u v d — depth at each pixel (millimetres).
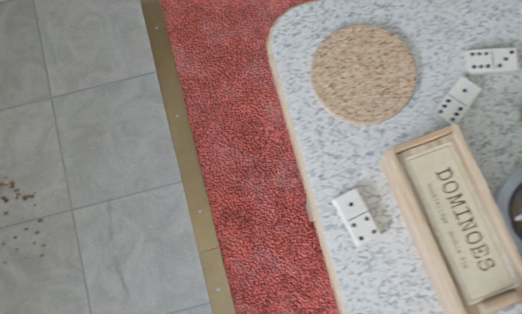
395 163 564
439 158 569
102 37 1460
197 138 1396
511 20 648
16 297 1313
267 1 1478
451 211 556
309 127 622
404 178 561
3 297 1313
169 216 1351
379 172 610
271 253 1329
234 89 1424
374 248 591
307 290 1309
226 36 1457
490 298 530
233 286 1313
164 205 1357
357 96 623
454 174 565
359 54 635
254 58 1442
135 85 1428
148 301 1307
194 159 1380
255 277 1317
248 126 1401
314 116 625
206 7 1477
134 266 1325
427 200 559
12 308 1307
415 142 569
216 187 1367
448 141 573
